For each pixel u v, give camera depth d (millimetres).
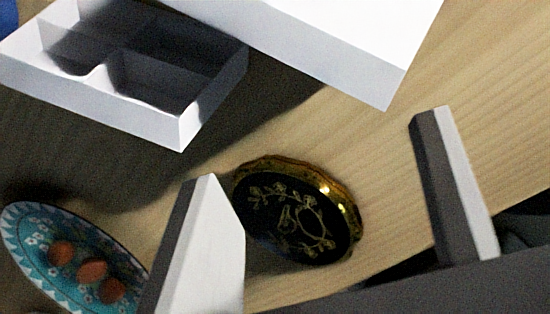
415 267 1546
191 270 125
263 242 399
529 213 709
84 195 480
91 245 509
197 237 132
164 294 116
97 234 489
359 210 365
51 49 330
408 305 79
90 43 315
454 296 78
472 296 77
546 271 76
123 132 411
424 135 130
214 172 398
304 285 434
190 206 140
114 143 422
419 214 347
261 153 369
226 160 386
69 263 545
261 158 360
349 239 363
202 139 383
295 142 352
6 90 436
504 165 303
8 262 616
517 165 300
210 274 133
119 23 342
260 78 333
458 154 120
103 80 302
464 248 98
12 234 530
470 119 295
